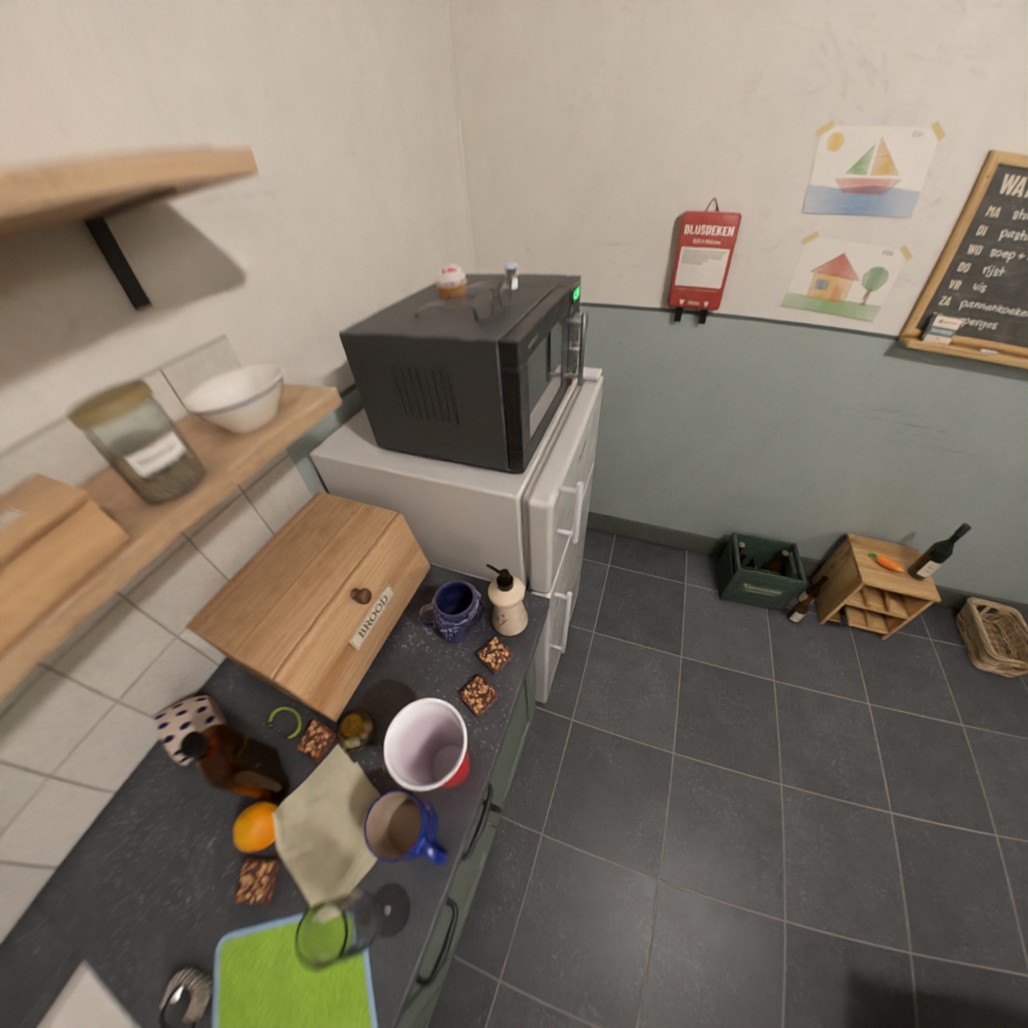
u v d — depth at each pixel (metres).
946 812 0.989
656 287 1.207
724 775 1.190
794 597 1.678
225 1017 0.332
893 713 1.249
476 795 0.527
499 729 0.597
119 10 0.333
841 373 1.149
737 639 1.559
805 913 0.883
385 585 0.699
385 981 0.370
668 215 1.055
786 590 1.531
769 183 0.908
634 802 1.163
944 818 0.978
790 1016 0.721
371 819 0.445
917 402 1.100
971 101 0.627
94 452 0.450
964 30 0.556
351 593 0.617
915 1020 0.649
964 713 1.198
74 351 0.410
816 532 1.592
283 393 0.585
